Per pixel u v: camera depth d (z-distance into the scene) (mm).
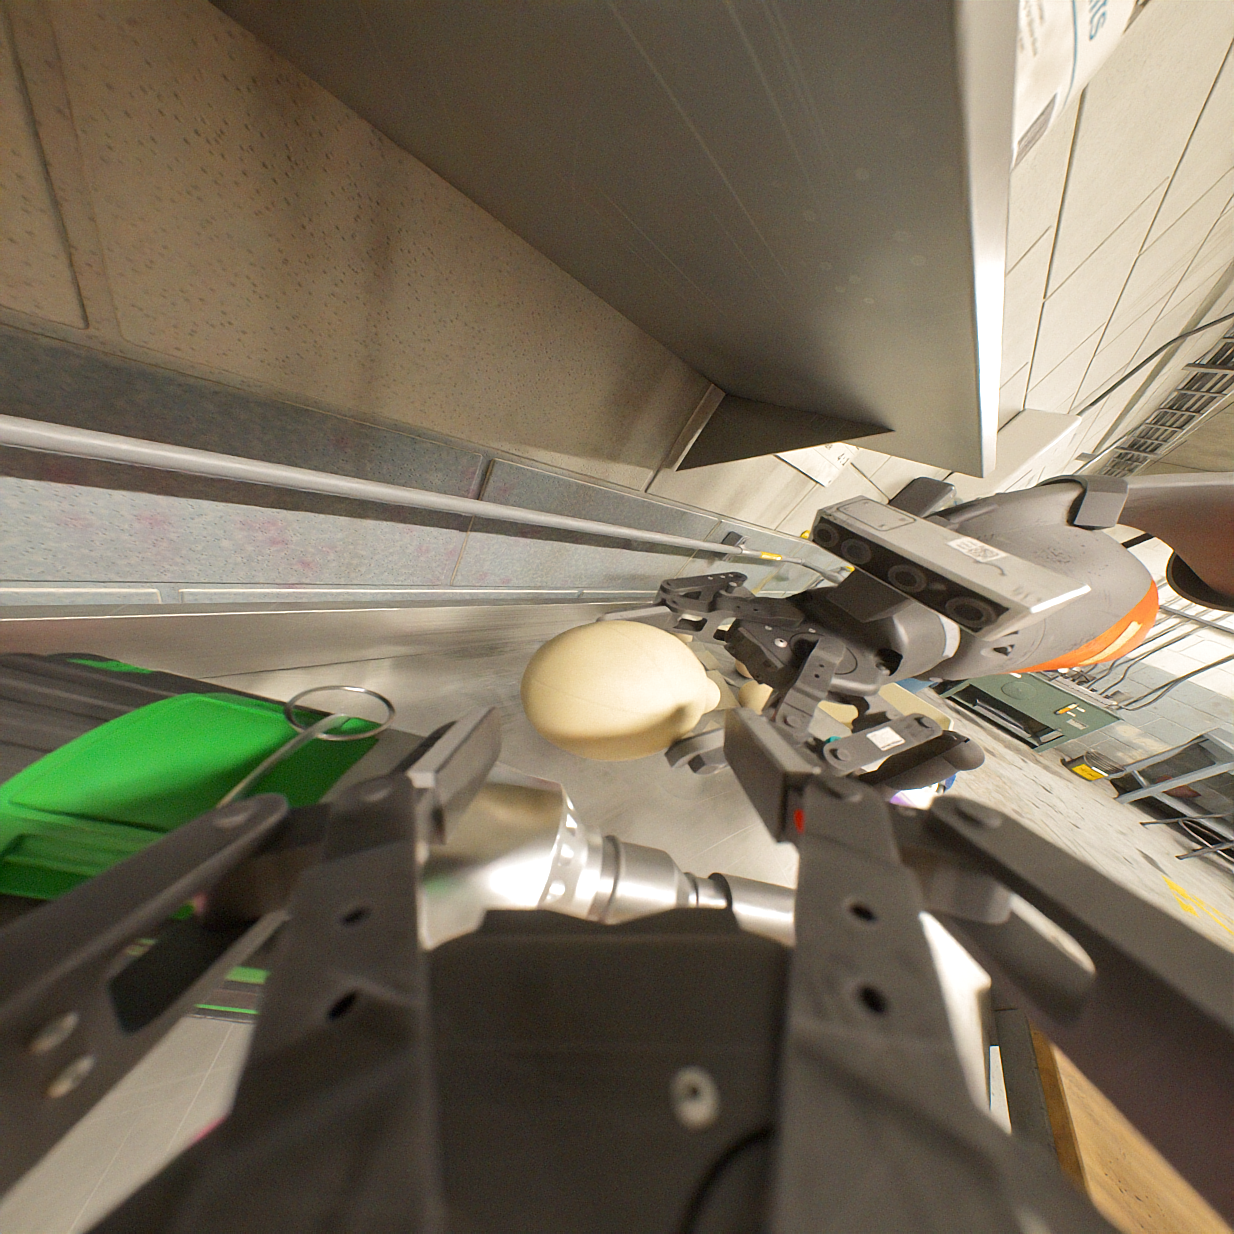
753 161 112
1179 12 345
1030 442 950
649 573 627
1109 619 197
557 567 492
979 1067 276
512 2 94
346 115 171
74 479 213
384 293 220
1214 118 484
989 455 289
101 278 172
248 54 150
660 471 455
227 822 55
